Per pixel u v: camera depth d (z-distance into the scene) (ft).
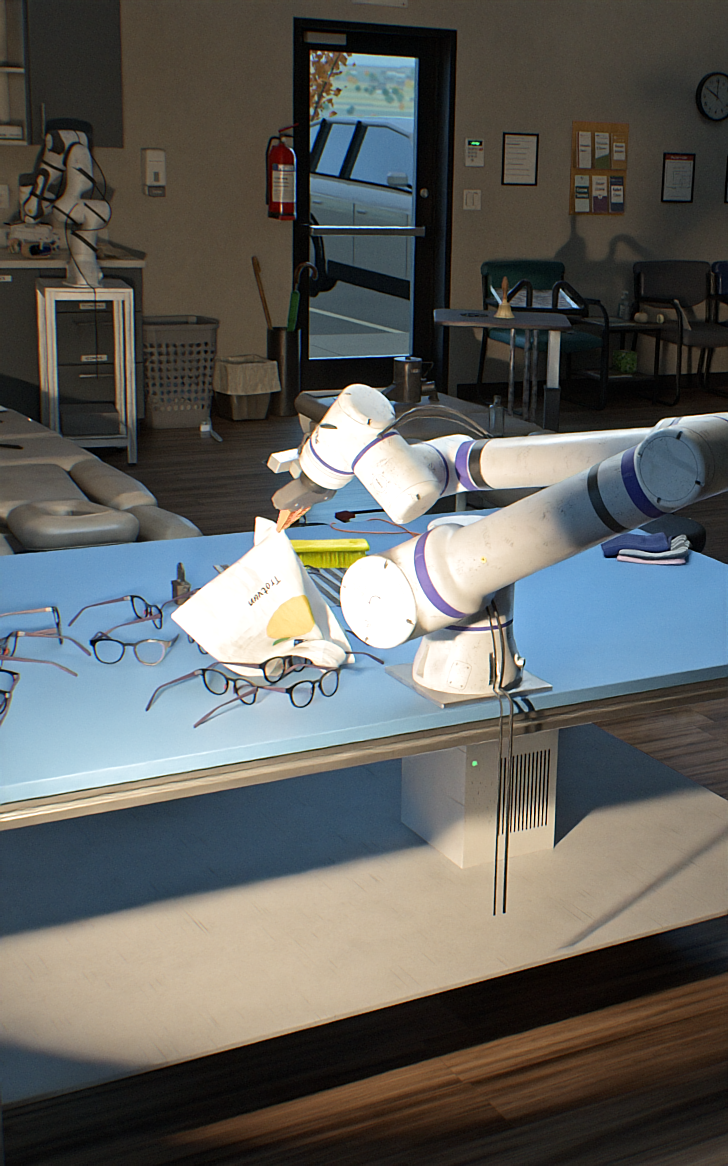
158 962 10.806
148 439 29.683
